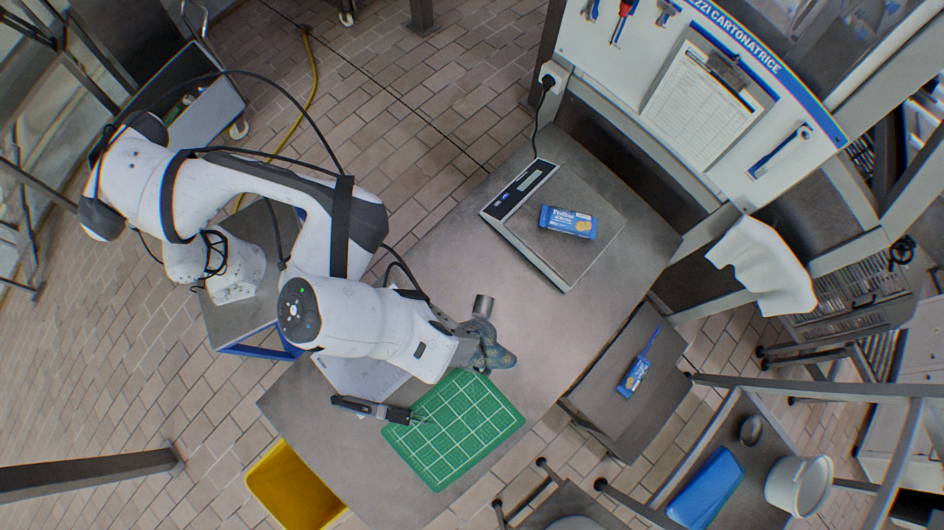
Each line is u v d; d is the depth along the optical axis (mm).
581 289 1036
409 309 471
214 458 1539
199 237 732
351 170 1956
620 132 1058
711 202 948
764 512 1066
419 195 1920
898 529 1179
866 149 830
